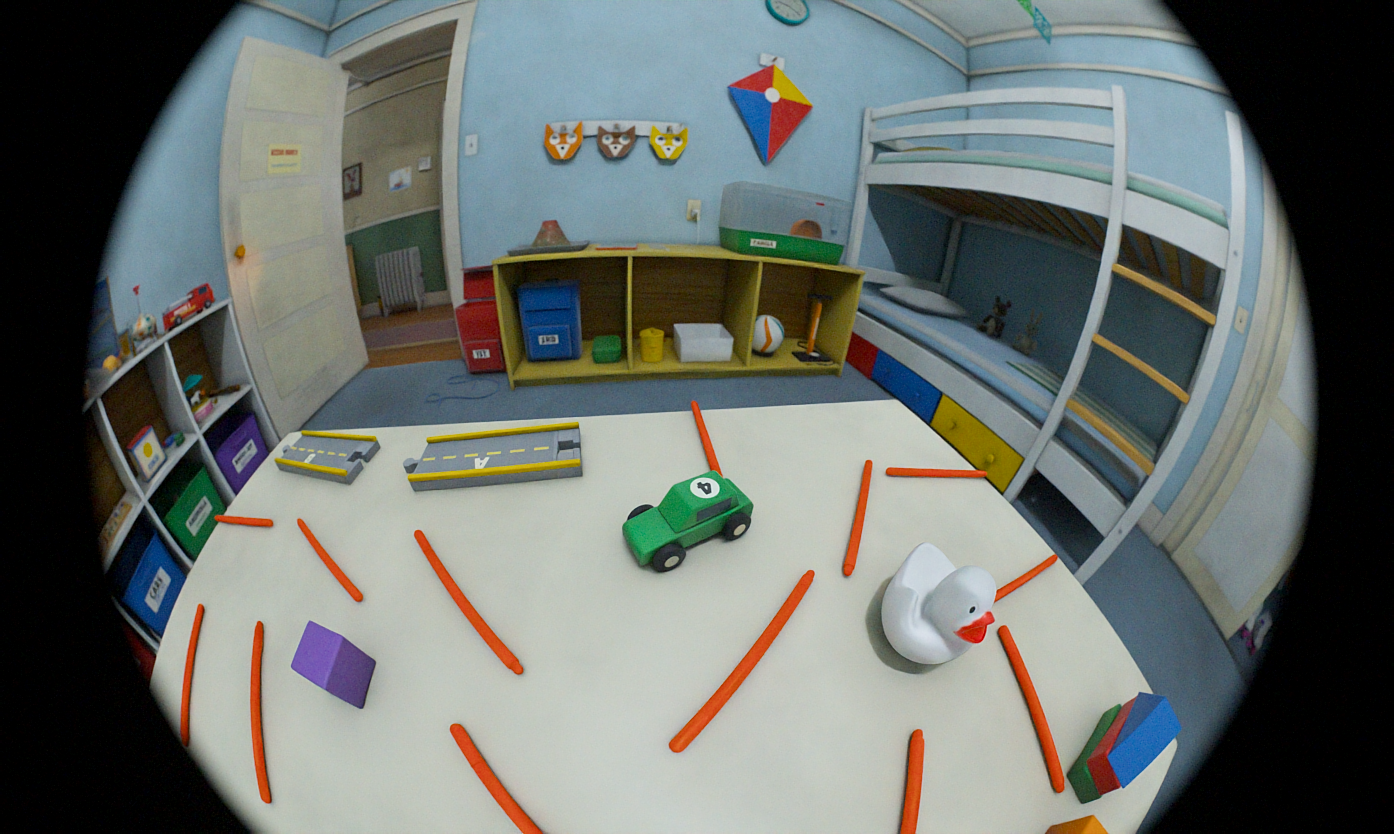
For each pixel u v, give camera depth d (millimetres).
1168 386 346
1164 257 400
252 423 600
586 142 1337
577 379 1554
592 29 979
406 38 649
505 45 907
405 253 2337
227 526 125
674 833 84
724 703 150
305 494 214
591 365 1584
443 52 1469
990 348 1330
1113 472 570
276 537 157
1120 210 389
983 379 1144
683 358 1666
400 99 1598
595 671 165
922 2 872
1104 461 610
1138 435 685
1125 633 378
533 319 1468
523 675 153
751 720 145
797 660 179
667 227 1668
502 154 1254
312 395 1089
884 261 2009
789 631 198
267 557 135
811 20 1077
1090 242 858
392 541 209
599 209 1541
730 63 1219
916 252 2011
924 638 151
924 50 1169
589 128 1287
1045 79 716
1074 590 181
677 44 1117
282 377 853
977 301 1895
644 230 1652
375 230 2235
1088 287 1041
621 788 105
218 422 488
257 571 117
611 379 1594
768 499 307
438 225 2471
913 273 2096
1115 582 558
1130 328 818
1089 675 104
